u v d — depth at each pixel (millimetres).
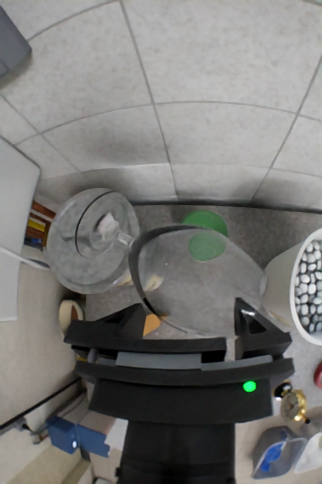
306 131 194
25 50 85
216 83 161
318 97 128
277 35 76
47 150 297
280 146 250
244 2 54
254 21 70
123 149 314
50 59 115
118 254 292
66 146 293
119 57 131
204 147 295
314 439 642
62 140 274
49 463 663
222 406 54
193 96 188
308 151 235
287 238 436
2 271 263
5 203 264
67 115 216
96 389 68
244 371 62
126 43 113
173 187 456
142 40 110
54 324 1117
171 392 64
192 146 296
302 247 245
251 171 343
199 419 51
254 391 55
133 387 68
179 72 152
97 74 152
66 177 410
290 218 444
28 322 877
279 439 720
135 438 51
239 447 916
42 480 492
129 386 69
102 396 64
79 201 326
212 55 122
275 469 619
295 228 436
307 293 279
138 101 202
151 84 173
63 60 121
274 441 719
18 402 614
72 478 738
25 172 302
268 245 443
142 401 62
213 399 57
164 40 110
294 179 333
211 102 196
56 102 186
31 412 673
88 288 286
